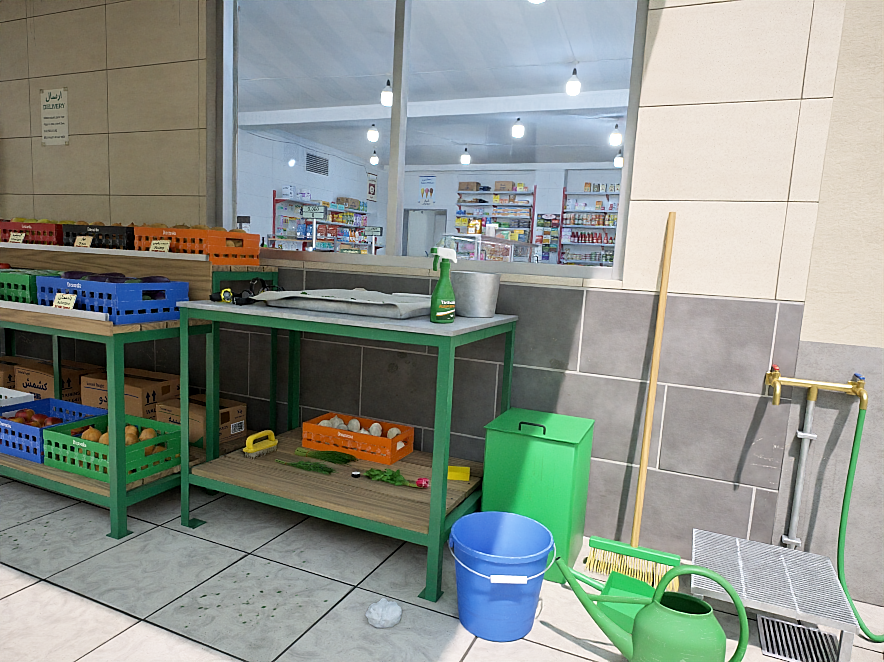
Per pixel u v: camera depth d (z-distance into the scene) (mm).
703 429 1982
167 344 2943
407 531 1733
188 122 2741
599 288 2073
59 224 2664
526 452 1852
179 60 2724
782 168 1814
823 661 1544
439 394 1641
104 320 1874
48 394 2809
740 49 1827
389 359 2442
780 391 1747
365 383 2501
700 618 1371
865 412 1682
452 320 1785
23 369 2876
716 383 1953
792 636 1641
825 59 1742
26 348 3395
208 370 2299
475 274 1962
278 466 2124
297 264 2577
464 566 1517
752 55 1816
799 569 1702
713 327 1939
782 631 1662
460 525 1689
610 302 2063
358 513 1800
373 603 1623
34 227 2705
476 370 2292
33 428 2181
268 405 2723
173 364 2939
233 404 2594
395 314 1807
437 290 1749
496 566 1496
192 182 2768
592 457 2145
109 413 1930
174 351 2928
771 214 1839
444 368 1627
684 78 1897
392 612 1589
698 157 1904
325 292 2261
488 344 2260
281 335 2654
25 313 2032
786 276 1839
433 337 1634
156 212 2880
